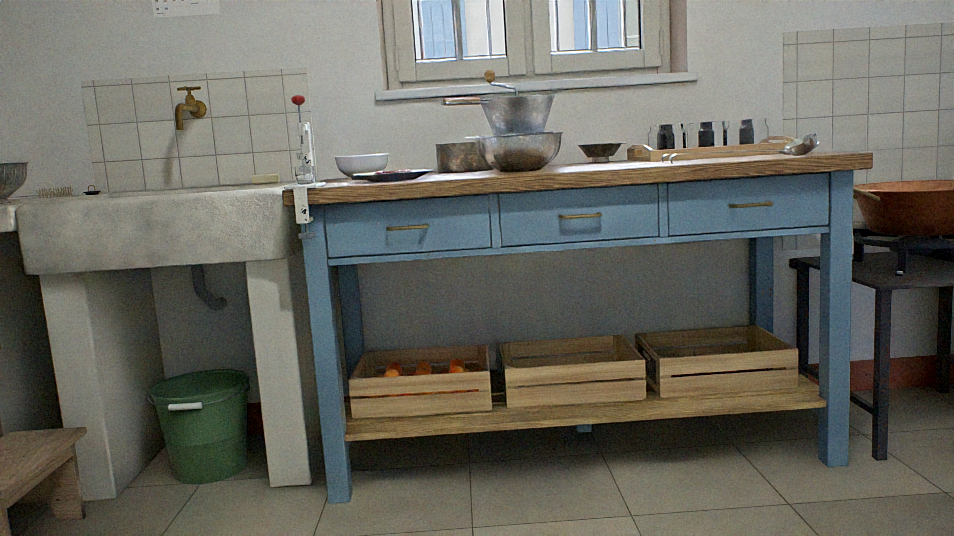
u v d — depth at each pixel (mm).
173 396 2425
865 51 2543
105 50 2470
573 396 2210
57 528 2069
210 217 2055
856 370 2719
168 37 2470
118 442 2265
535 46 2671
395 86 2699
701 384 2217
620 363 2198
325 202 1938
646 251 2636
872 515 1870
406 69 2669
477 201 1995
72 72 2478
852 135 2586
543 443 2441
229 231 2063
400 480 2235
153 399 2282
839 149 2593
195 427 2243
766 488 2044
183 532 2003
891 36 2538
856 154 1964
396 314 2643
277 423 2204
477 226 2006
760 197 2018
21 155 2515
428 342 2663
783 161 1960
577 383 2394
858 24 2536
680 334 2498
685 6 2520
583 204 2006
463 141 2555
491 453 2388
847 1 2523
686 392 2220
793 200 2022
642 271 2647
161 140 2512
